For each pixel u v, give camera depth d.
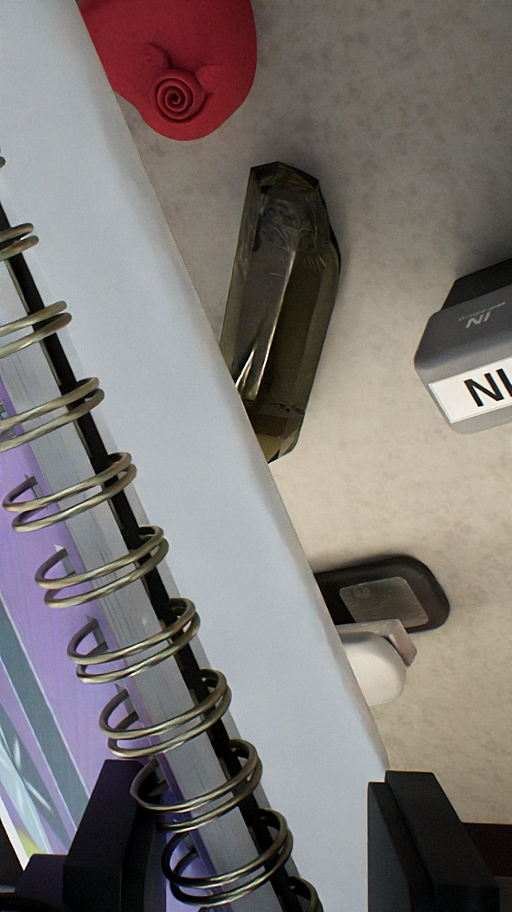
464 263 0.473
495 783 0.598
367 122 0.462
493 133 0.443
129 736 0.127
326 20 0.450
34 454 0.131
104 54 0.453
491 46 0.429
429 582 0.547
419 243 0.477
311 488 0.559
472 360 0.411
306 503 0.564
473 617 0.554
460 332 0.422
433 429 0.515
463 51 0.434
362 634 0.522
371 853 0.141
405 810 0.128
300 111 0.472
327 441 0.542
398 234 0.479
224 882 0.127
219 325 0.537
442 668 0.577
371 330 0.505
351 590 0.566
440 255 0.476
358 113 0.462
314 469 0.553
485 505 0.522
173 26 0.436
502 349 0.404
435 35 0.435
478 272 0.467
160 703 0.134
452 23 0.431
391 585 0.554
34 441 0.131
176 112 0.447
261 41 0.465
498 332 0.405
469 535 0.534
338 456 0.544
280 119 0.477
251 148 0.489
